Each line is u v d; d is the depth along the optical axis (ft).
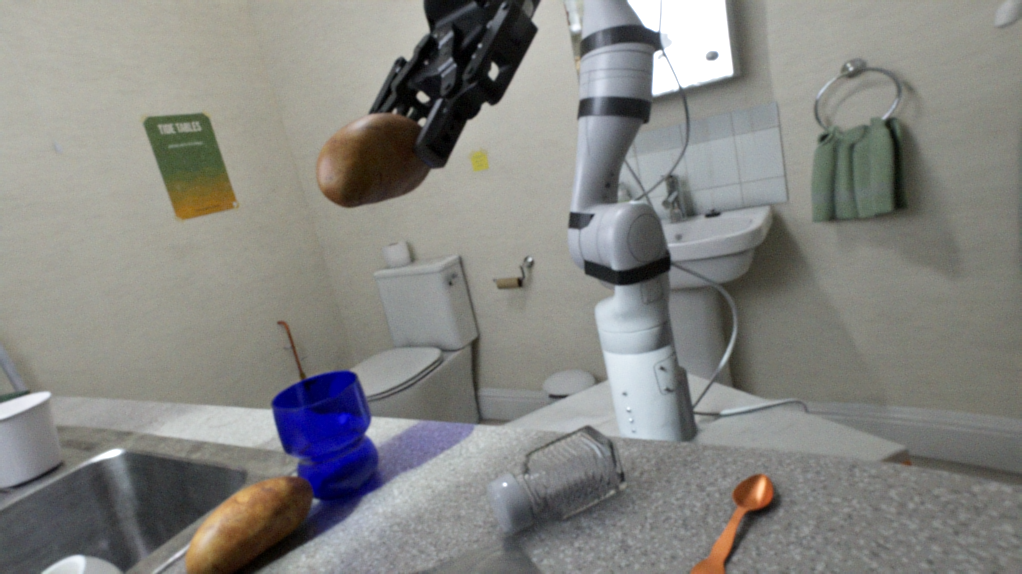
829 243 5.764
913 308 5.600
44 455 2.620
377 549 1.473
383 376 7.188
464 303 8.104
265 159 8.933
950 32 5.002
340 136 1.047
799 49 5.436
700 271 5.250
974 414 5.664
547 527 1.397
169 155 7.690
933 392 5.746
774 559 1.156
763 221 5.275
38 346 6.357
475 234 7.944
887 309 5.696
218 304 8.087
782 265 6.040
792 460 1.429
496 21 1.124
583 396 3.179
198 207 7.954
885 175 5.066
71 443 2.902
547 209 7.253
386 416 7.063
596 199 2.496
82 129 6.882
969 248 5.303
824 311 5.968
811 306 6.016
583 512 1.419
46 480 2.493
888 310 5.695
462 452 1.844
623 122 2.357
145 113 7.487
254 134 8.809
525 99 6.975
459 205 7.940
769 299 6.205
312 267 9.505
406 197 8.392
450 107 1.122
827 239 5.763
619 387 2.496
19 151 6.397
